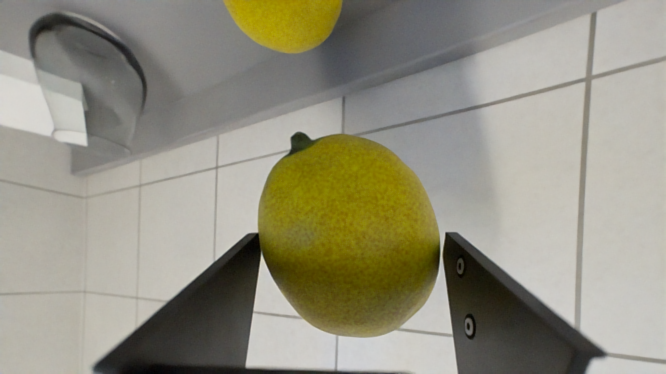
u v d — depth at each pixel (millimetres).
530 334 59
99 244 565
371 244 88
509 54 231
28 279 532
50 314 559
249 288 109
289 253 94
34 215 537
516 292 66
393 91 278
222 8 267
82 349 594
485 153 238
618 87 201
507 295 68
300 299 104
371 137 288
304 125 328
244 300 103
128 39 308
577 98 211
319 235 88
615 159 200
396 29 254
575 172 210
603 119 204
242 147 376
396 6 254
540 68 221
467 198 245
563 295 212
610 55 203
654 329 190
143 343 53
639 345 193
